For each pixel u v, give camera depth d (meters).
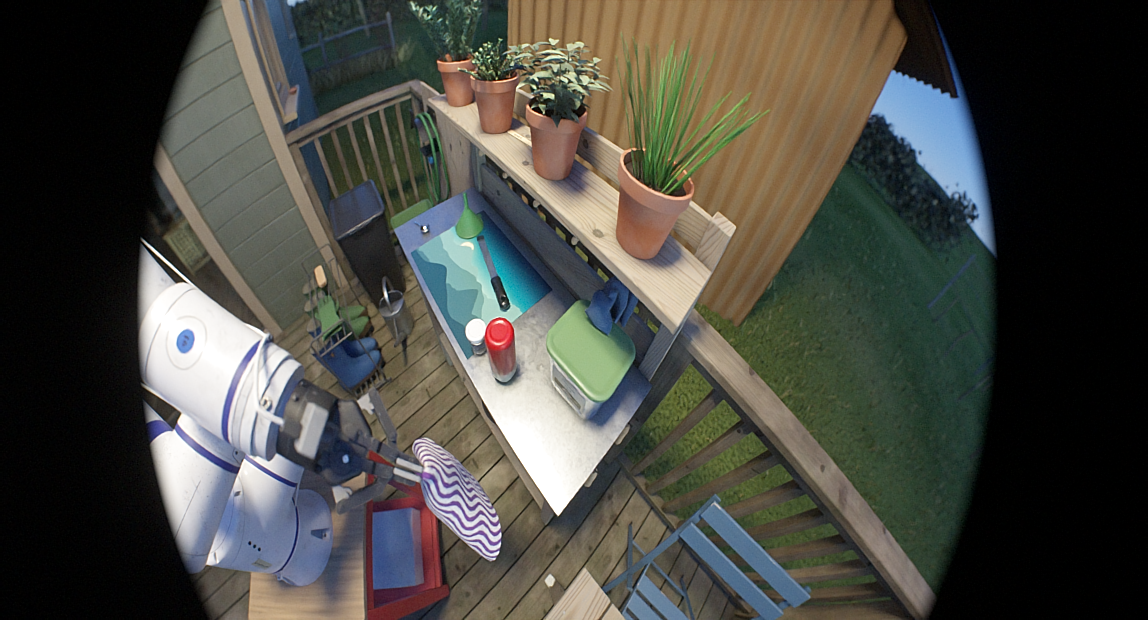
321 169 2.296
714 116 1.416
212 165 0.730
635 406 0.698
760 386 0.584
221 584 0.603
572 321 0.634
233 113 0.729
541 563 1.108
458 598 0.968
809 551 0.556
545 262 0.965
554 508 0.545
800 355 2.021
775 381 1.869
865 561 0.399
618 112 1.704
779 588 0.500
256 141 0.890
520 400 0.668
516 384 0.689
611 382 0.562
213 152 0.711
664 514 1.166
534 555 1.123
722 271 1.960
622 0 1.268
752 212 1.589
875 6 0.626
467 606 0.957
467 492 0.385
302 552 0.377
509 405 0.657
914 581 0.298
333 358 1.115
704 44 1.201
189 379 0.115
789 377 1.909
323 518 0.460
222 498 0.166
